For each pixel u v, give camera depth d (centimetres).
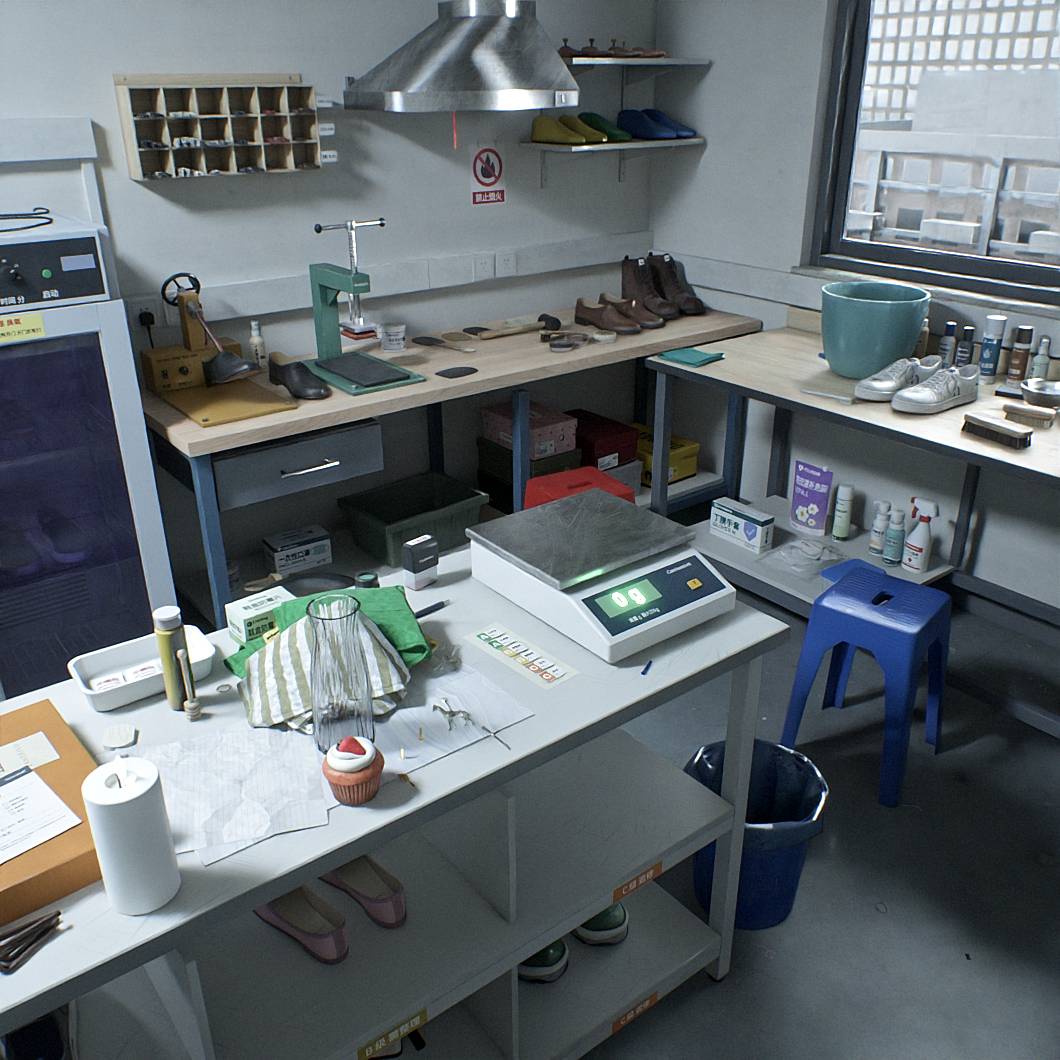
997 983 191.7
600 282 387.6
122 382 237.4
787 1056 177.7
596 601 150.9
